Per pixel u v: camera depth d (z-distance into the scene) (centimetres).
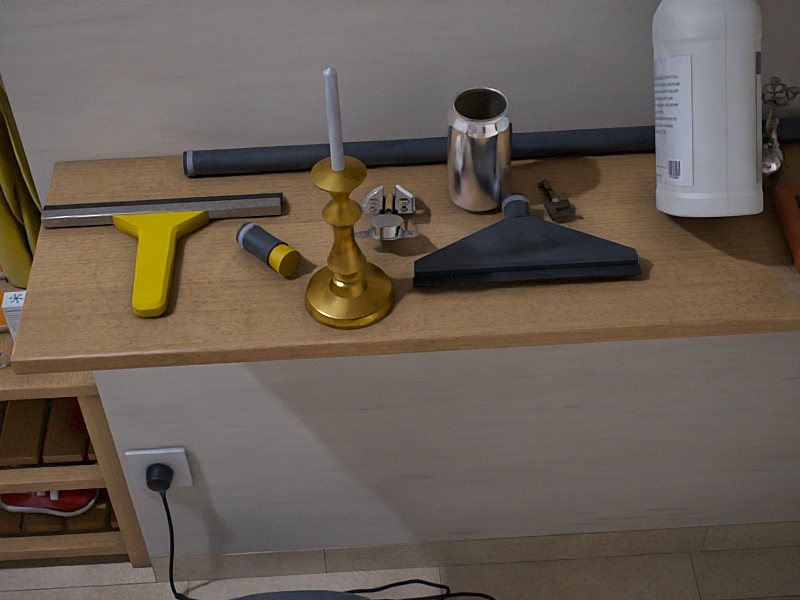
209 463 183.1
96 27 131.1
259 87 137.3
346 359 168.7
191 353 122.1
